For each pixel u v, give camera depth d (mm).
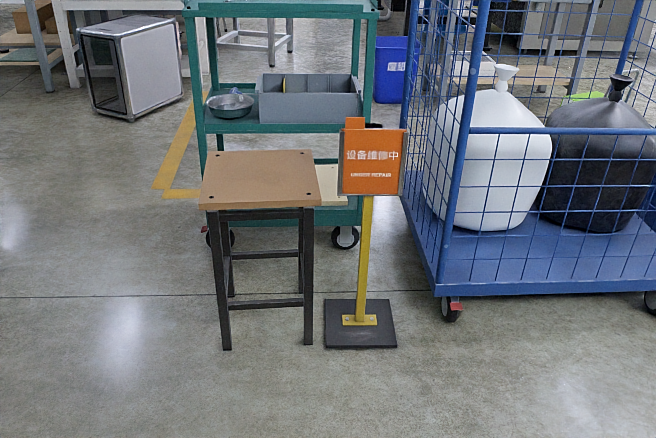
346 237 1856
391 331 1532
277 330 1546
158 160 2466
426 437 1253
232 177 1316
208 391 1351
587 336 1555
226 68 3727
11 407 1286
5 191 2186
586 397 1363
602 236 1706
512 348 1508
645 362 1470
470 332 1559
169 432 1245
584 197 1632
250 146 2623
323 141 2698
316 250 1891
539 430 1276
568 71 3922
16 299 1622
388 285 1735
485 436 1259
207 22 1774
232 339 1509
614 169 1570
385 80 3107
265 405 1320
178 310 1605
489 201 1597
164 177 2324
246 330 1542
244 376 1396
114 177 2314
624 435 1266
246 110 1660
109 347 1468
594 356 1487
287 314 1605
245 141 2673
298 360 1450
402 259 1859
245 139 2694
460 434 1262
